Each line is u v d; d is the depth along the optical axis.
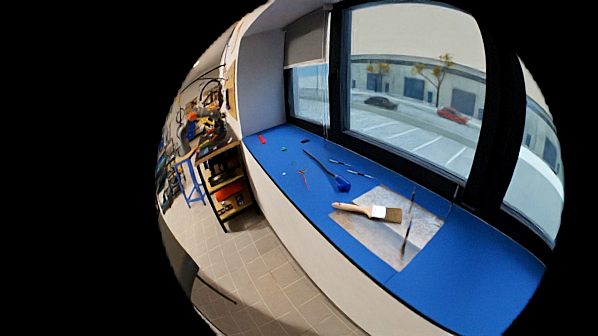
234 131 1.803
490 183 0.572
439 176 0.718
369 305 0.656
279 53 1.204
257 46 1.005
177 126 3.948
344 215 0.680
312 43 0.907
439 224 0.642
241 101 1.208
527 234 0.451
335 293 0.968
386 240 0.590
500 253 0.499
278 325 0.995
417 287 0.449
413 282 0.464
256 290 1.221
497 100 0.412
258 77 1.205
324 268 0.865
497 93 0.399
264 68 1.195
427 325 0.411
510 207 0.542
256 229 1.789
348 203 0.733
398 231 0.621
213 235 1.616
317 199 0.749
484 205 0.619
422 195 0.779
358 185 0.830
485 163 0.544
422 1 0.356
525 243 0.478
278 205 1.051
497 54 0.301
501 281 0.402
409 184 0.842
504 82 0.364
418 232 0.615
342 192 0.789
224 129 1.750
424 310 0.387
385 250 0.558
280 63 1.273
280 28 1.018
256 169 1.231
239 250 1.533
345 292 0.804
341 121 1.039
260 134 1.384
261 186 1.302
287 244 1.420
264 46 1.055
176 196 2.046
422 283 0.458
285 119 1.608
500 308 0.313
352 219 0.665
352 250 0.559
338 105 0.988
